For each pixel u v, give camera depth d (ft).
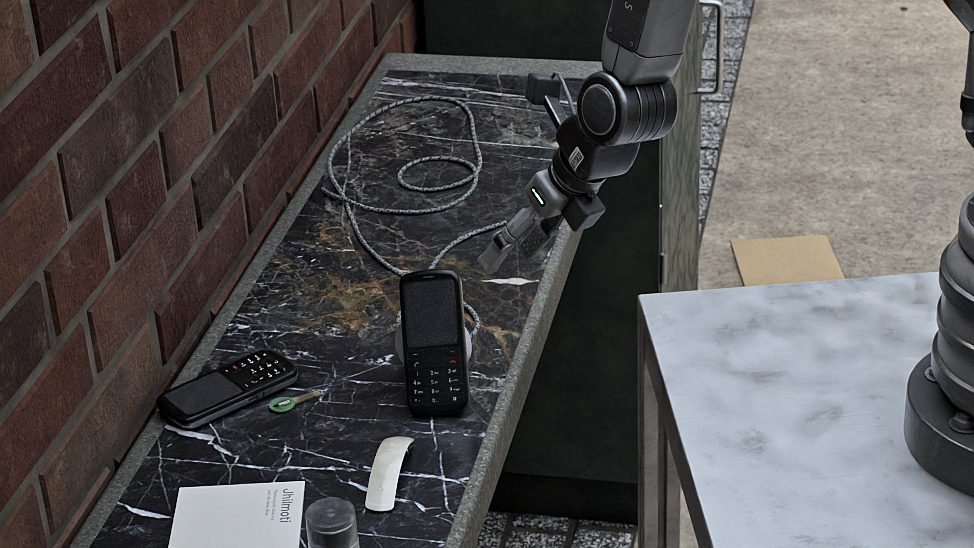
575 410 9.368
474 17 8.382
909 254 12.136
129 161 5.338
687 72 9.483
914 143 13.567
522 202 6.677
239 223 6.279
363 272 6.280
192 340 5.925
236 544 4.985
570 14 8.275
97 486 5.245
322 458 5.336
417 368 5.491
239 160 6.230
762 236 12.438
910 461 5.121
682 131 9.433
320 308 6.082
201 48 5.809
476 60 7.841
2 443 4.634
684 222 9.935
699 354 5.651
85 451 5.138
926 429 5.026
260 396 5.603
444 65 7.810
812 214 12.679
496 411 5.512
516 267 6.263
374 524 5.052
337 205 6.722
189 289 5.850
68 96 4.871
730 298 5.935
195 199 5.873
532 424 9.469
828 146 13.588
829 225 12.531
